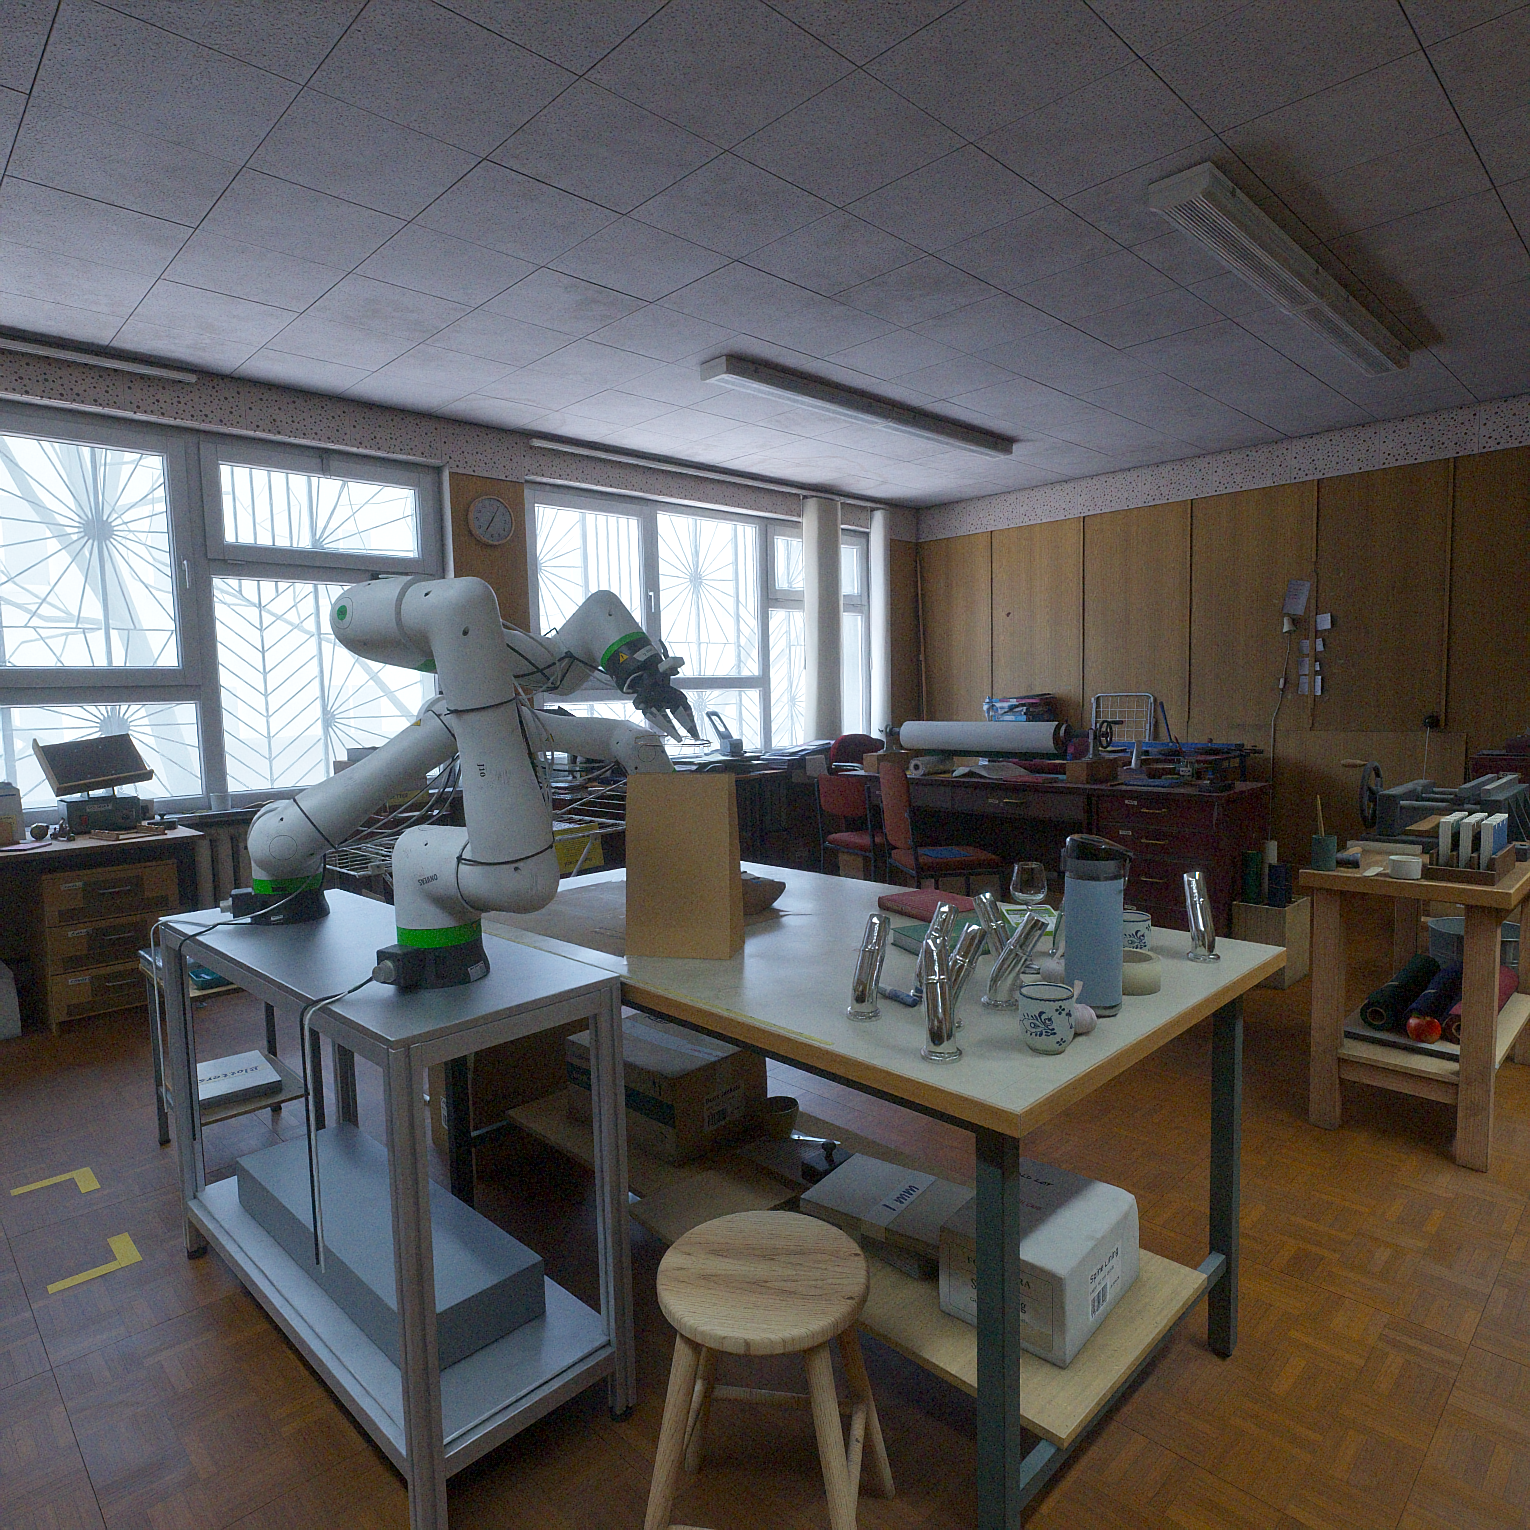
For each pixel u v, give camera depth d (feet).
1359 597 20.043
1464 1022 7.795
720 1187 6.381
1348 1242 6.875
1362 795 9.857
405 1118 4.337
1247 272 11.581
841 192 10.004
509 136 8.856
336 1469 5.071
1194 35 7.712
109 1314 6.416
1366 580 19.929
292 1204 6.191
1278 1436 5.131
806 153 9.261
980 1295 3.907
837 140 9.055
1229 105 8.663
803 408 16.699
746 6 7.252
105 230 10.401
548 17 7.317
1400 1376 5.548
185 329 13.192
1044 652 25.297
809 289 12.403
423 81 8.036
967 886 15.714
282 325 13.139
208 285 11.837
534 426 18.337
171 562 15.092
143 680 14.831
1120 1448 5.078
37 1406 5.585
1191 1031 11.092
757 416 18.057
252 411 15.411
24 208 9.902
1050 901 14.624
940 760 16.472
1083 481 24.120
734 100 8.400
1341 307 12.836
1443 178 10.031
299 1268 6.049
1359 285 12.710
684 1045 7.388
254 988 5.552
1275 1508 4.689
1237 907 12.786
